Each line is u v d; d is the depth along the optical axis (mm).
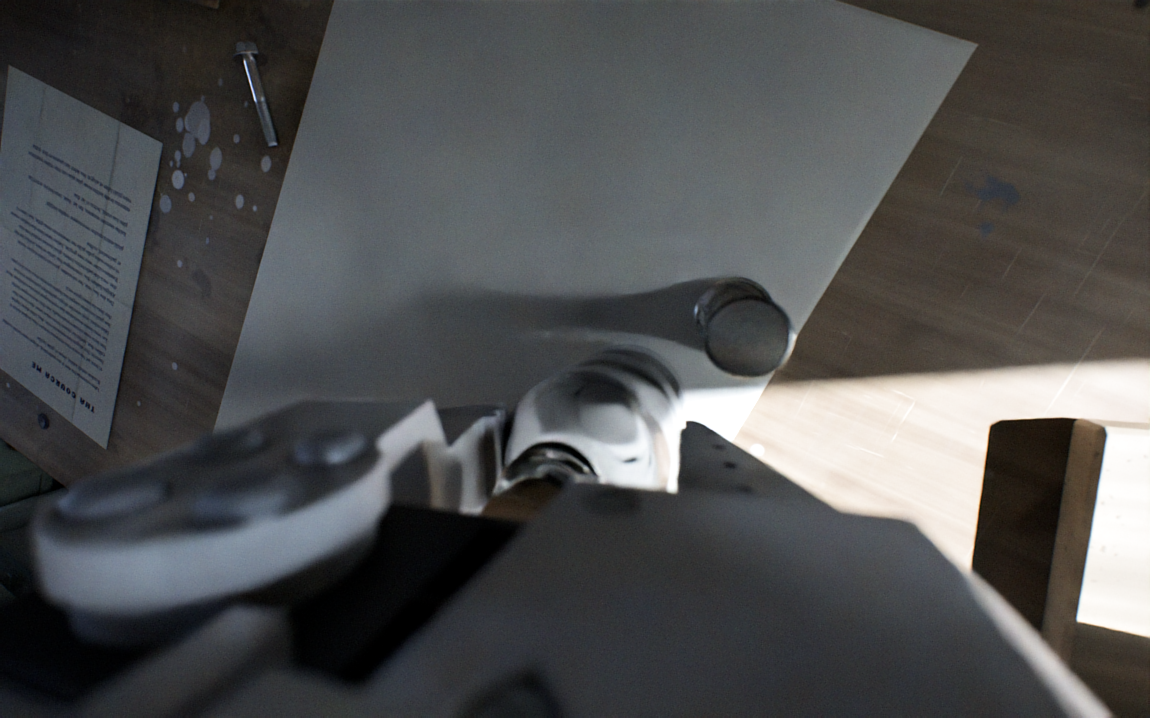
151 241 240
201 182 224
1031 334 132
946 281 137
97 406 270
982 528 141
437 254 186
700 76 148
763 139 145
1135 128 120
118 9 228
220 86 214
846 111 137
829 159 140
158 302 244
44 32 247
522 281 176
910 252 139
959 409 139
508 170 172
